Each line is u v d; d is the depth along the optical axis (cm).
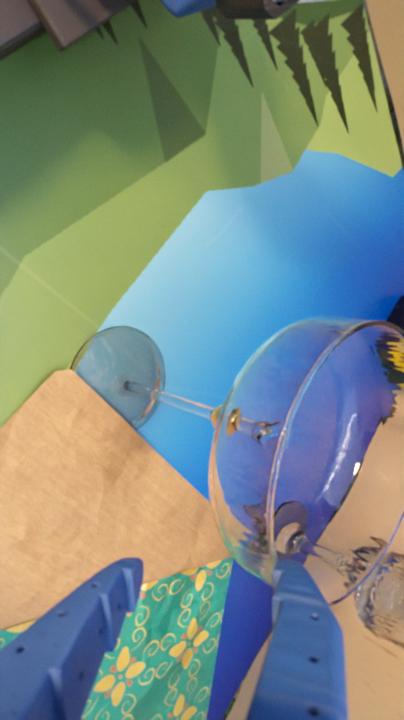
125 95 26.2
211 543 36.6
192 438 33.7
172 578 34.1
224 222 32.7
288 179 36.6
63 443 26.4
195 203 30.7
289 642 8.2
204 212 31.4
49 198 24.2
